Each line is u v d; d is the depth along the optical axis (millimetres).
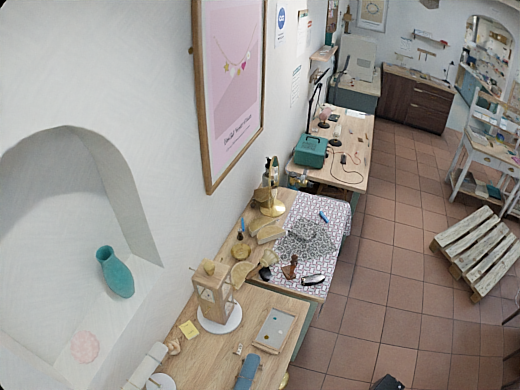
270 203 1411
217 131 954
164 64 610
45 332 537
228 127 1027
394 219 2756
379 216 2783
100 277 761
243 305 1084
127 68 503
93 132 497
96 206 699
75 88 396
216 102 888
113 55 452
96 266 737
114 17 410
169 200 810
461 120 4983
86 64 399
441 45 3683
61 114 386
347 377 1610
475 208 2901
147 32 513
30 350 472
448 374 1498
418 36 3778
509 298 1906
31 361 387
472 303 1948
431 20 3483
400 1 3509
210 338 969
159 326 900
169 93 669
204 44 715
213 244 1217
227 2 735
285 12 1261
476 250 2230
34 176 475
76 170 600
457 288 2090
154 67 581
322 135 2410
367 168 2075
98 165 661
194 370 866
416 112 4147
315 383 1590
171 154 760
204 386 822
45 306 543
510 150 2518
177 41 621
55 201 552
